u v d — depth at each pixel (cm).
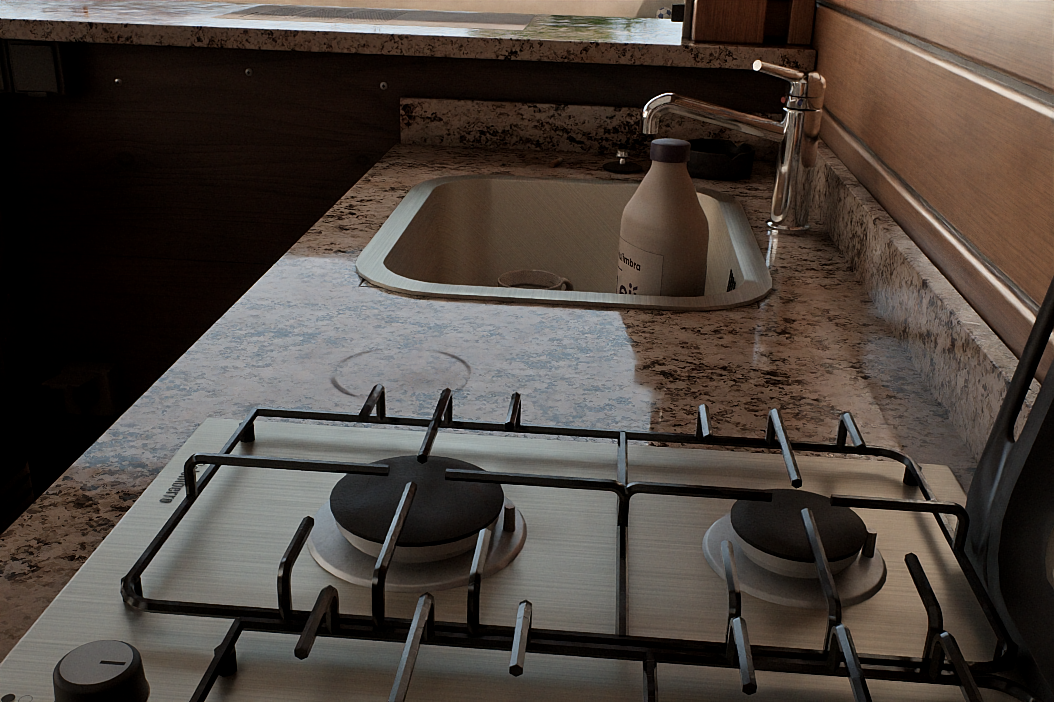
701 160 147.7
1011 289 74.8
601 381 82.8
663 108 120.8
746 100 160.6
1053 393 53.1
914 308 88.5
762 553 56.5
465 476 58.9
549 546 59.5
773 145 160.6
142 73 166.6
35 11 167.1
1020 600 53.2
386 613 53.4
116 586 54.8
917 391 82.8
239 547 58.5
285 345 87.7
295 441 70.3
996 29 79.4
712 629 52.9
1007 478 55.9
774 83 159.3
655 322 95.3
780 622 53.6
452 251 143.4
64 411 190.7
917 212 96.6
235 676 48.7
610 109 160.6
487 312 96.4
